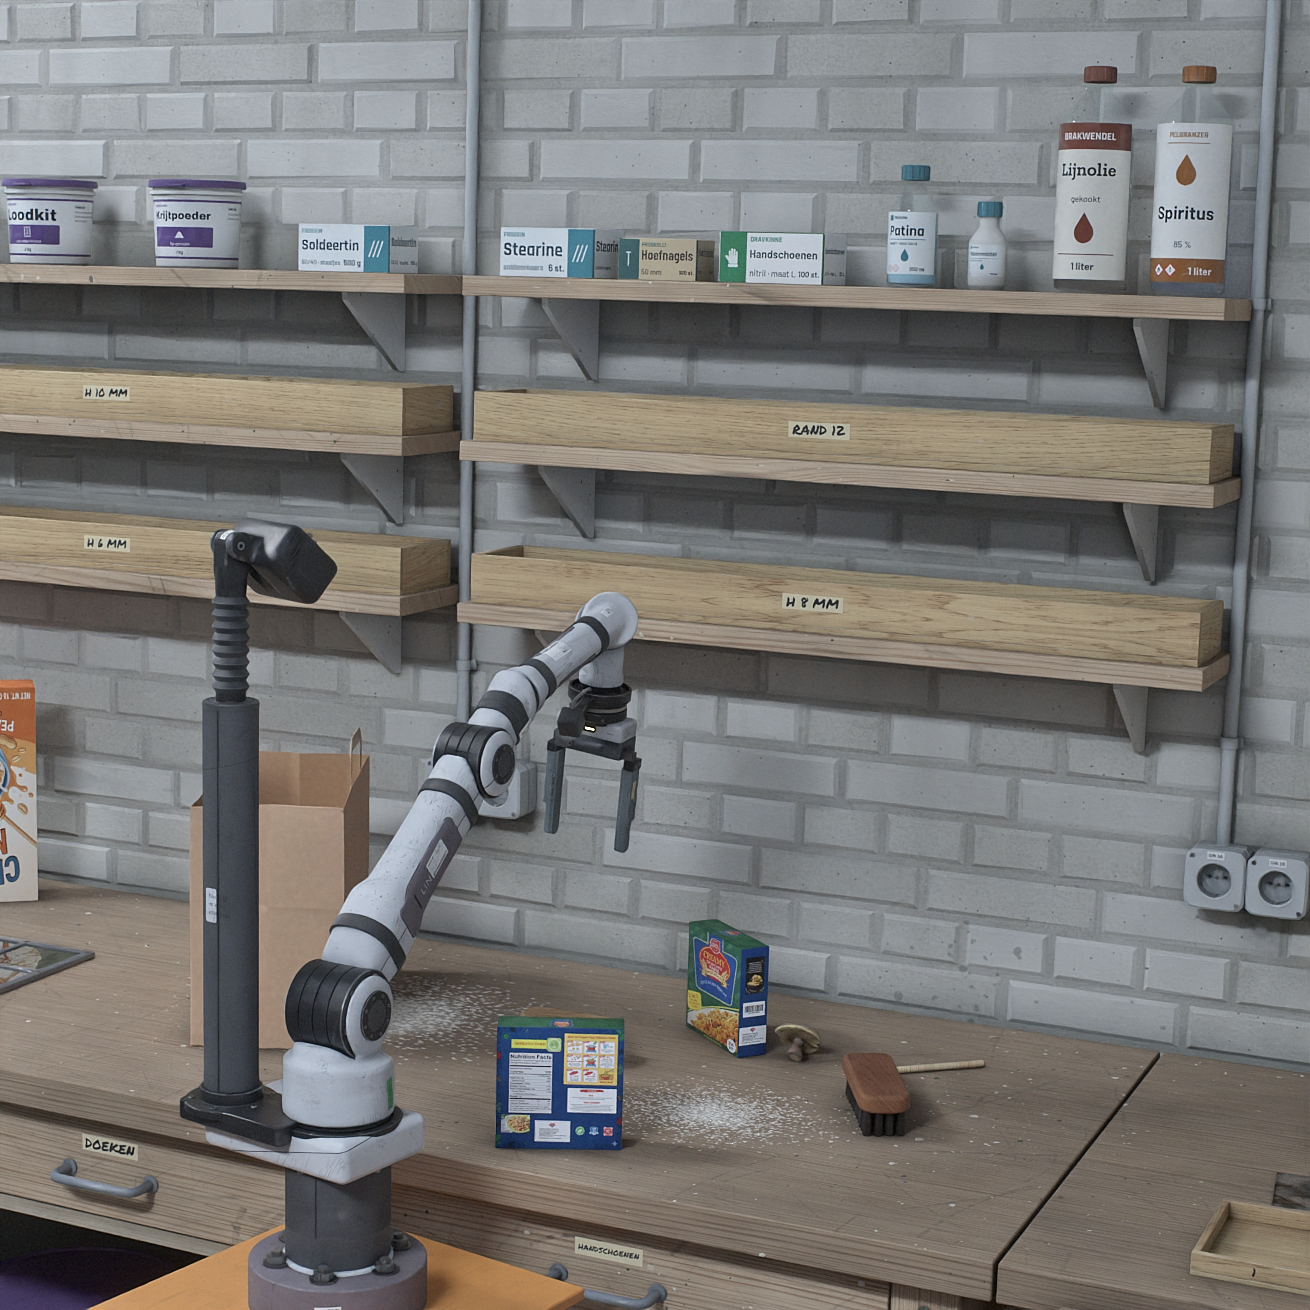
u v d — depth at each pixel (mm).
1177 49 2704
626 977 3082
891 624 2769
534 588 2952
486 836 3201
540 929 3188
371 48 3122
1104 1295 2167
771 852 3036
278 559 2187
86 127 3319
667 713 3071
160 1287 2308
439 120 3095
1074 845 2873
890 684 2943
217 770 2215
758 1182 2391
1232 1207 2312
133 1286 3132
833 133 2885
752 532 2990
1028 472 2680
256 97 3201
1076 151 2645
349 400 3024
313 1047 2221
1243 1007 2817
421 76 3097
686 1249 2385
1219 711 2782
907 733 2942
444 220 3111
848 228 2890
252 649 3318
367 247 3025
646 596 2891
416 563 3061
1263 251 2677
